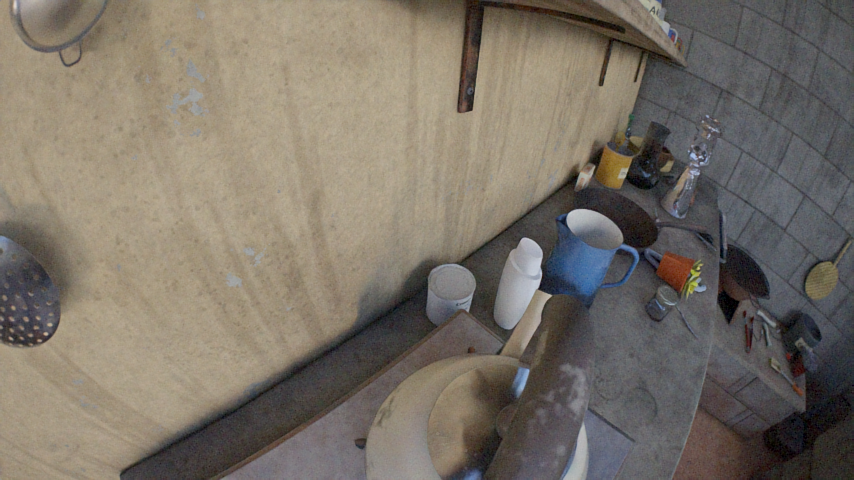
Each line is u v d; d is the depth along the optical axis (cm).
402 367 35.3
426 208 44.8
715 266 63.0
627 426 34.7
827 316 60.9
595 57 62.3
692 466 77.8
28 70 5.2
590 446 27.1
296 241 30.9
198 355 26.8
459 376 18.9
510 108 47.1
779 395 62.3
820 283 63.6
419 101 33.2
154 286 20.2
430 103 34.5
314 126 25.8
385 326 48.5
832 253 57.2
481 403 16.8
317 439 27.2
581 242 42.5
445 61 32.5
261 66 19.4
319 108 25.2
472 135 43.6
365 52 25.2
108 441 18.2
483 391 17.5
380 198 36.9
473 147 45.3
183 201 19.8
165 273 20.7
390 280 47.6
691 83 96.0
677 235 72.8
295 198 28.2
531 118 53.8
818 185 59.2
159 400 24.0
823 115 47.6
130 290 18.3
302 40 20.5
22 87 5.3
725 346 83.6
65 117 9.3
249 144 22.1
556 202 80.2
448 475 13.7
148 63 12.8
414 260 49.6
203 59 15.8
